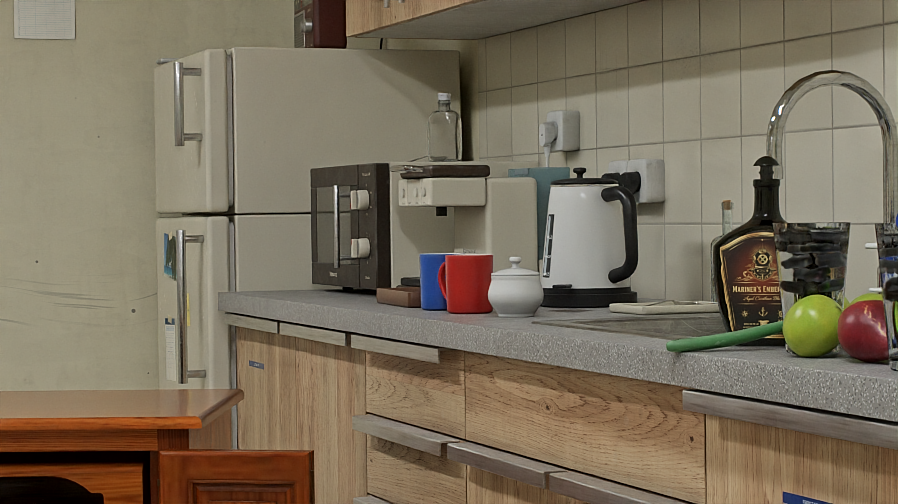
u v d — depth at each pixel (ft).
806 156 10.818
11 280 16.348
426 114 15.344
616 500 8.378
